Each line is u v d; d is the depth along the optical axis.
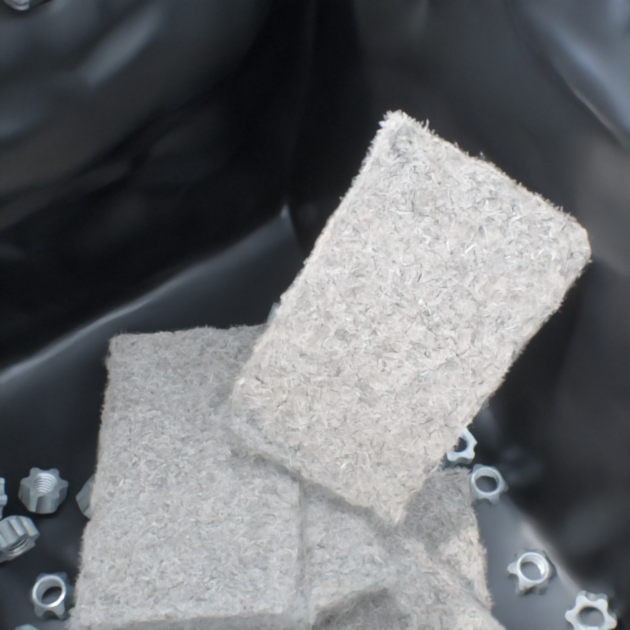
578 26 0.286
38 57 0.322
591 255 0.342
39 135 0.329
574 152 0.327
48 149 0.336
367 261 0.356
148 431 0.420
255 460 0.406
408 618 0.395
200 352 0.448
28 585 0.429
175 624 0.360
